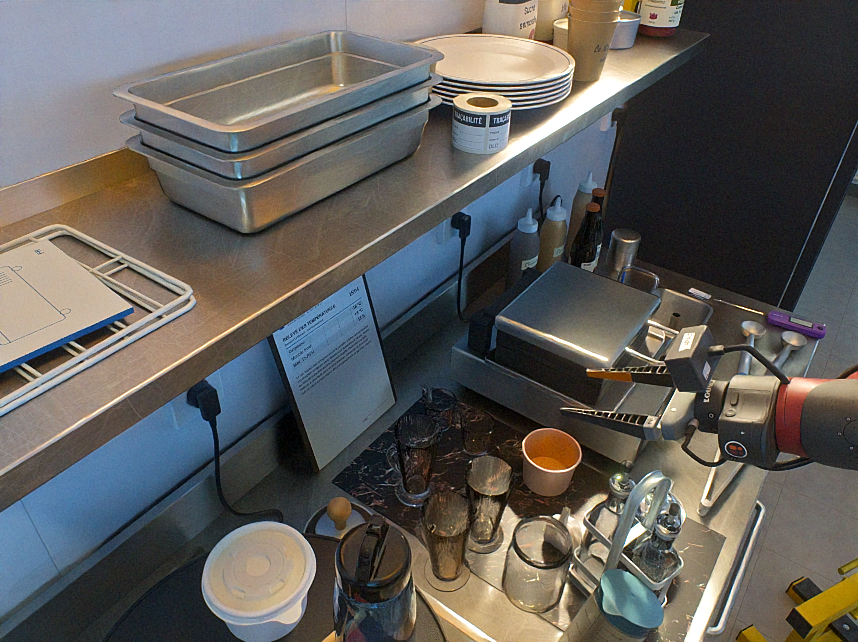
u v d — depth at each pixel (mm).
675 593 972
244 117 736
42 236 624
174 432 939
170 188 661
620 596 798
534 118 924
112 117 690
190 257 603
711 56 1773
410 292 1347
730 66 1758
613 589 804
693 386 738
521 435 1215
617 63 1158
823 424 665
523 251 1464
